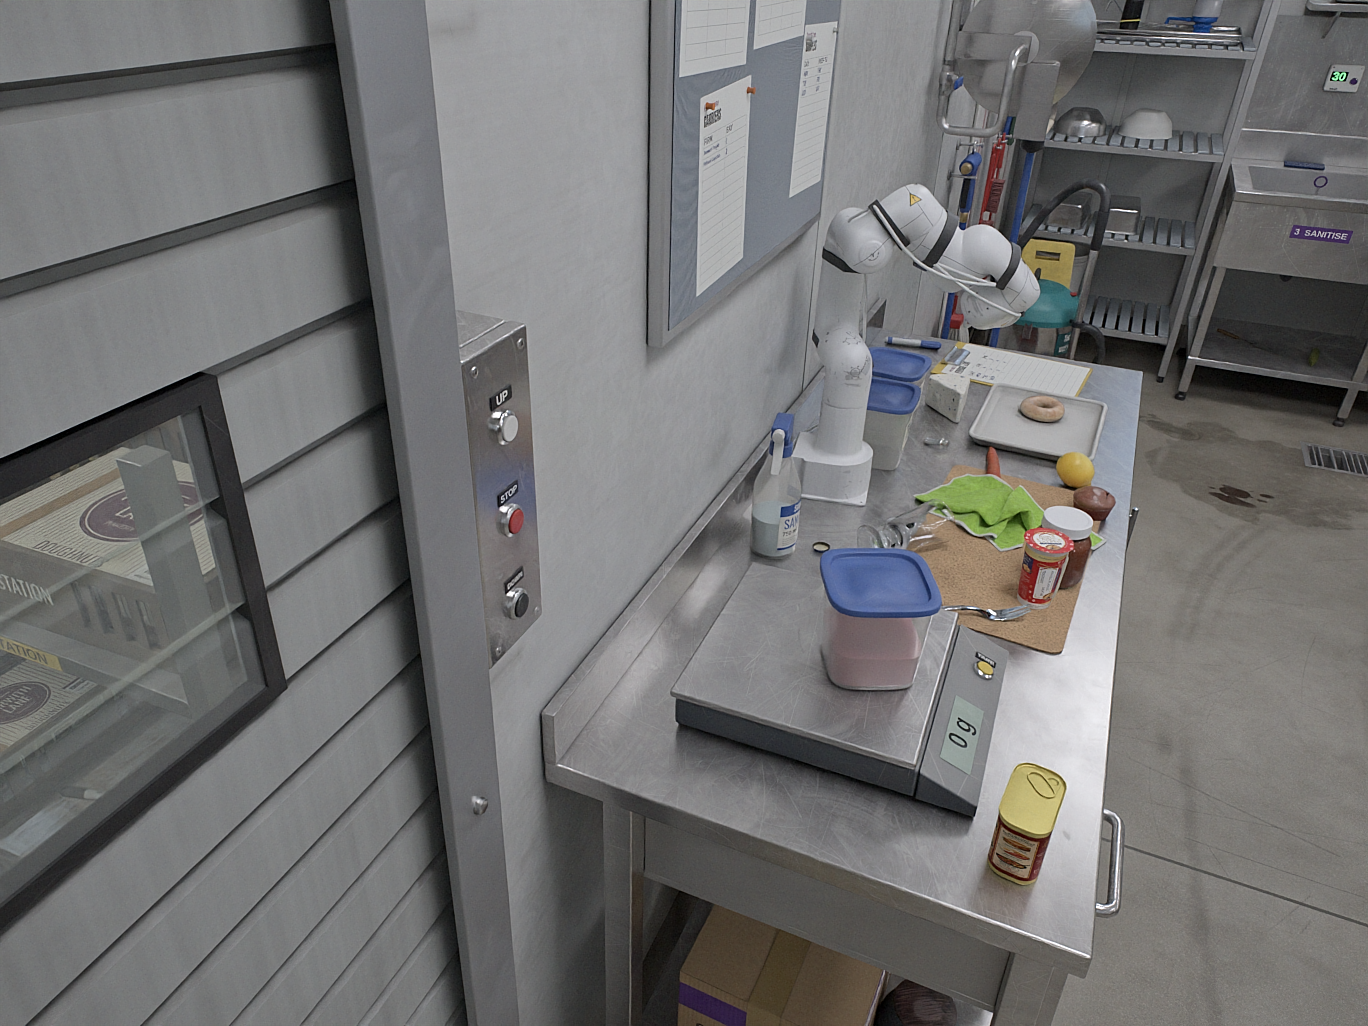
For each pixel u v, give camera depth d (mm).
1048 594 1510
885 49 2009
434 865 923
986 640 1403
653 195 1140
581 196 1004
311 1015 798
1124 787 2440
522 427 853
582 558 1205
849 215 1649
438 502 737
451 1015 1036
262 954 714
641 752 1246
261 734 659
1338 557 3361
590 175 1012
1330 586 3212
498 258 891
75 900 553
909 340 2447
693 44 1112
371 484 704
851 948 1228
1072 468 1832
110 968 588
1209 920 2127
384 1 574
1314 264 3979
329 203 615
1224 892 2189
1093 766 1251
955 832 1153
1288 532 3490
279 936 727
